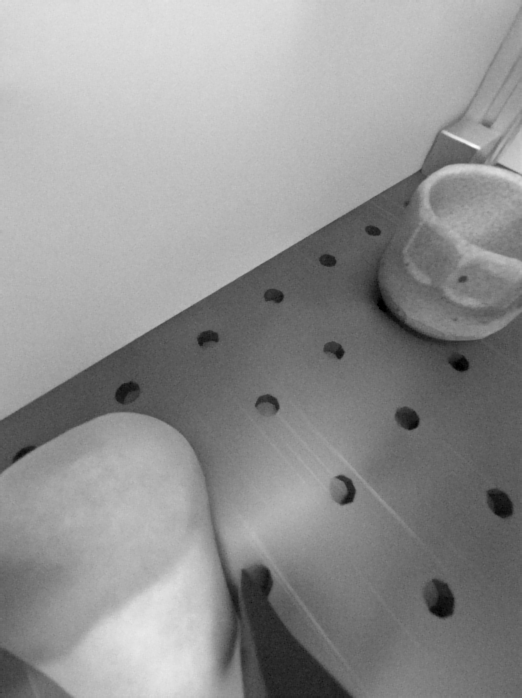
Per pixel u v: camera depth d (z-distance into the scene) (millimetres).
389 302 170
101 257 122
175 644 76
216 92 108
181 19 87
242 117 121
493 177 153
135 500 78
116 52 82
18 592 65
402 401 159
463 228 179
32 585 66
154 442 93
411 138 225
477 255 120
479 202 165
